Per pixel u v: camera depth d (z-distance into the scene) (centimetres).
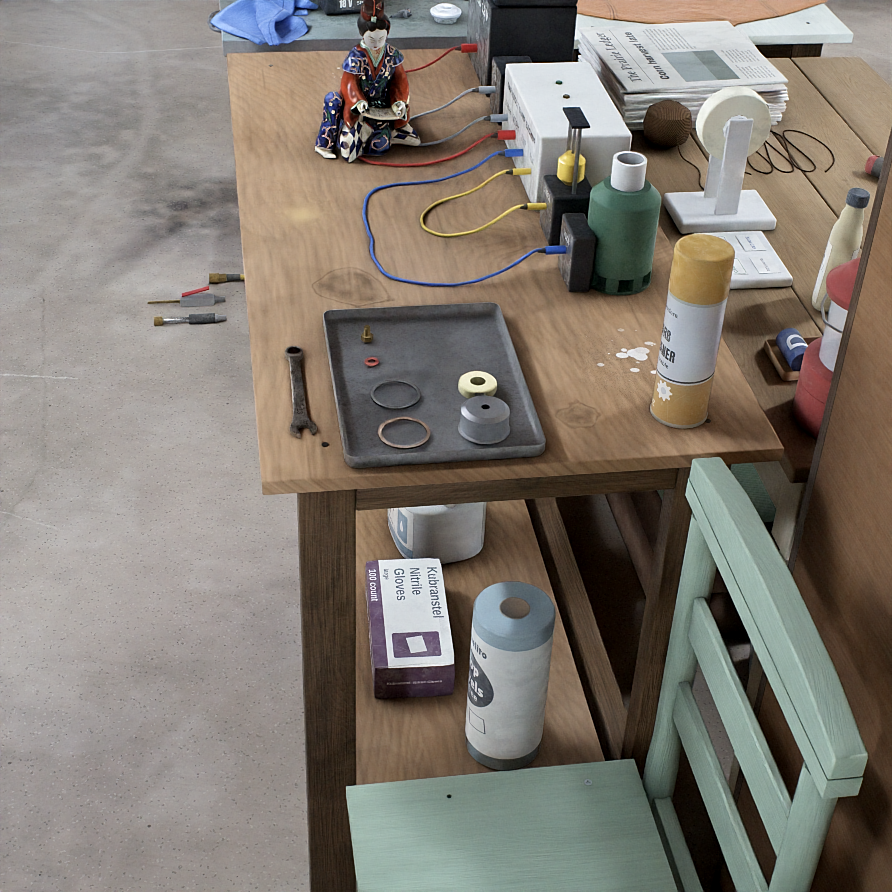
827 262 196.4
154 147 409.9
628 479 166.2
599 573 272.8
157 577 267.0
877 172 233.8
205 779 229.8
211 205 383.6
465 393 165.8
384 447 158.5
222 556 272.4
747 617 137.3
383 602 222.8
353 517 163.2
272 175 210.1
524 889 162.3
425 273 189.4
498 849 166.6
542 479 164.2
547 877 163.8
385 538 244.9
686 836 224.7
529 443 160.2
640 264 185.0
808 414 176.0
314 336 176.2
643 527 266.3
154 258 360.2
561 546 247.3
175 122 423.7
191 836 220.9
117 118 424.3
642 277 186.5
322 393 166.6
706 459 150.9
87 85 442.2
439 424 162.3
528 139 204.8
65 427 302.7
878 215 145.4
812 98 260.5
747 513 141.4
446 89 237.3
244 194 205.0
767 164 238.0
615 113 204.5
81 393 312.7
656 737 171.1
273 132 221.7
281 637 255.9
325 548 165.3
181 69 454.9
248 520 281.1
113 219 375.3
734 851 148.5
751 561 135.4
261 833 221.9
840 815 164.3
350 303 182.6
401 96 214.6
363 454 157.3
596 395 168.5
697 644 156.4
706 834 225.1
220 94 440.8
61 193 385.6
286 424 161.5
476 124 226.9
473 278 188.8
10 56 457.7
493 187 209.9
